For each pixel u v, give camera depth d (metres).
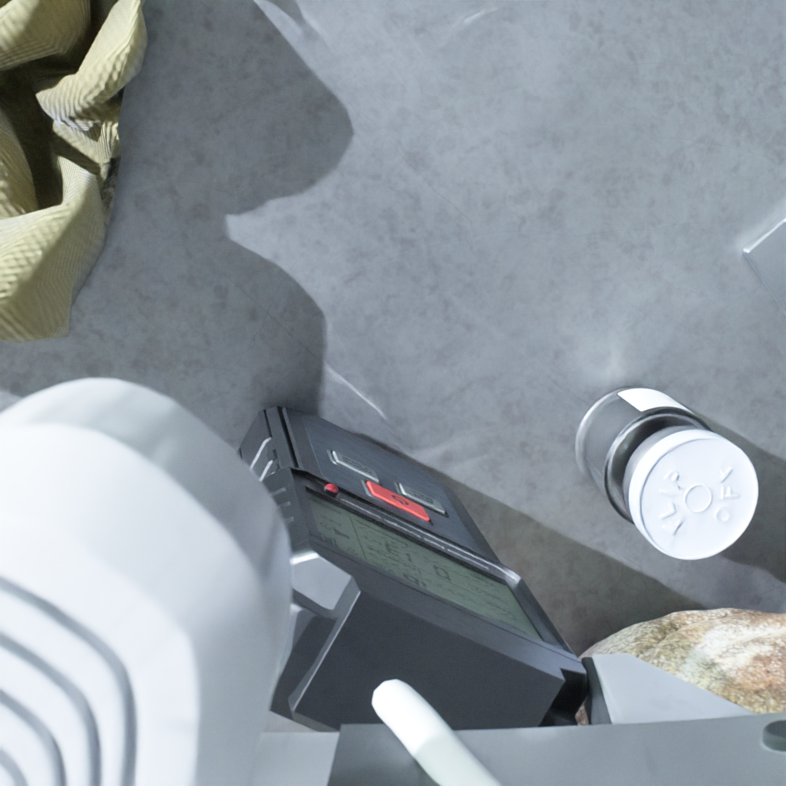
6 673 0.080
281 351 0.330
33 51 0.282
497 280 0.338
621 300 0.344
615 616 0.354
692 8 0.339
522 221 0.337
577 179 0.339
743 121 0.345
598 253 0.342
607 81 0.337
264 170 0.325
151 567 0.080
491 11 0.330
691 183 0.344
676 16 0.339
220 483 0.090
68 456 0.082
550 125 0.336
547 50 0.334
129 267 0.321
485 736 0.167
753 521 0.358
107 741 0.081
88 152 0.301
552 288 0.341
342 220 0.329
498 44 0.332
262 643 0.084
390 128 0.329
